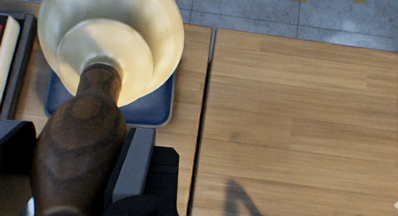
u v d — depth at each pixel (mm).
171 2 209
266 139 511
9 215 90
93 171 87
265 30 1545
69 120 98
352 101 527
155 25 195
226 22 1546
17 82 496
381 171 507
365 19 1571
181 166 499
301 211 491
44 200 79
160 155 94
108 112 108
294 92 527
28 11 539
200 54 534
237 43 540
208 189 493
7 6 540
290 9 1568
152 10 197
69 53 164
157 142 505
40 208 79
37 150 93
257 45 540
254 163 503
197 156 544
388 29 1564
